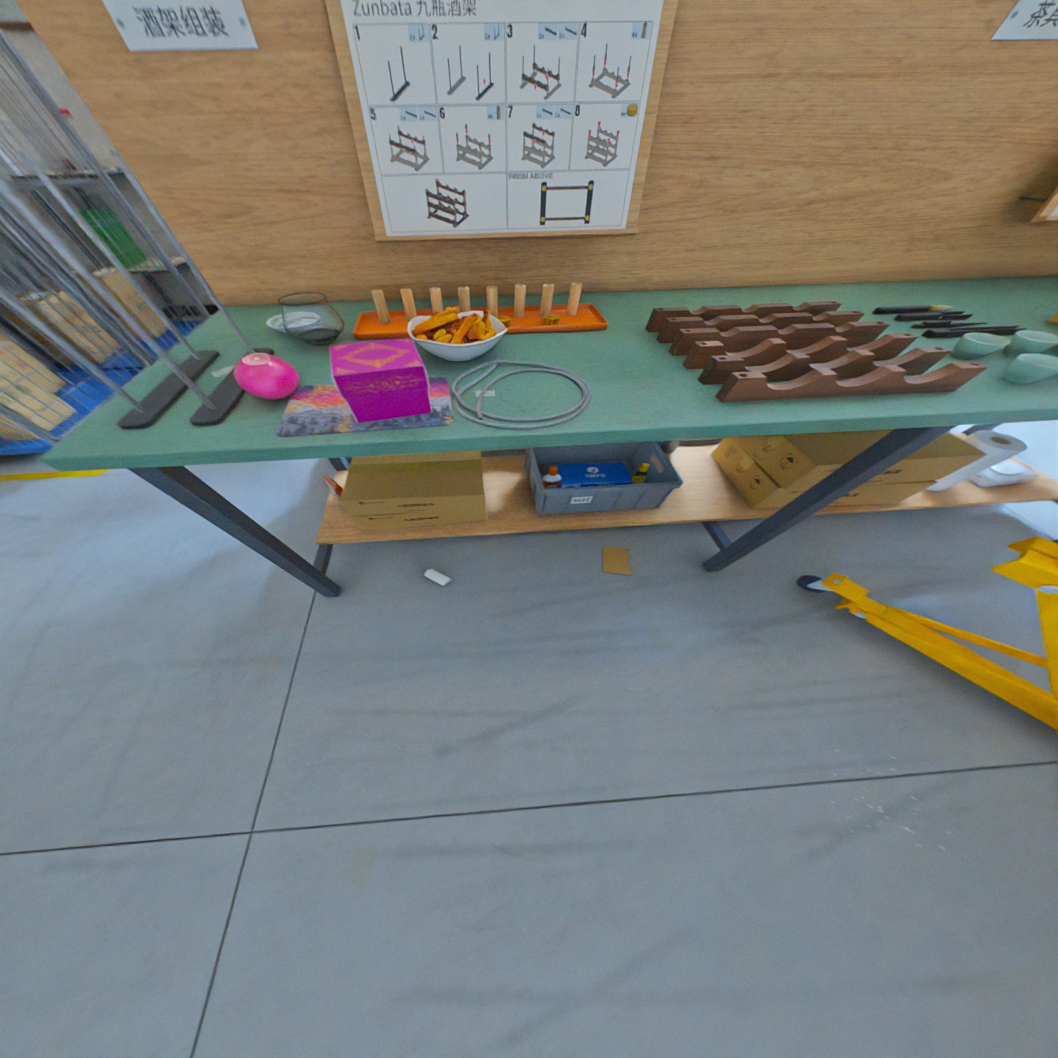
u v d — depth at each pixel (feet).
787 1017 1.874
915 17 1.689
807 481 3.238
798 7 1.642
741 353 1.829
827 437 3.278
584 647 3.222
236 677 3.086
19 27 5.355
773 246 2.527
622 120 1.830
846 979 1.955
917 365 1.718
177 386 1.750
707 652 3.176
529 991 1.942
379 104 1.740
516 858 2.297
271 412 1.619
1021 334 1.889
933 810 2.428
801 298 2.571
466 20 1.589
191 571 3.842
